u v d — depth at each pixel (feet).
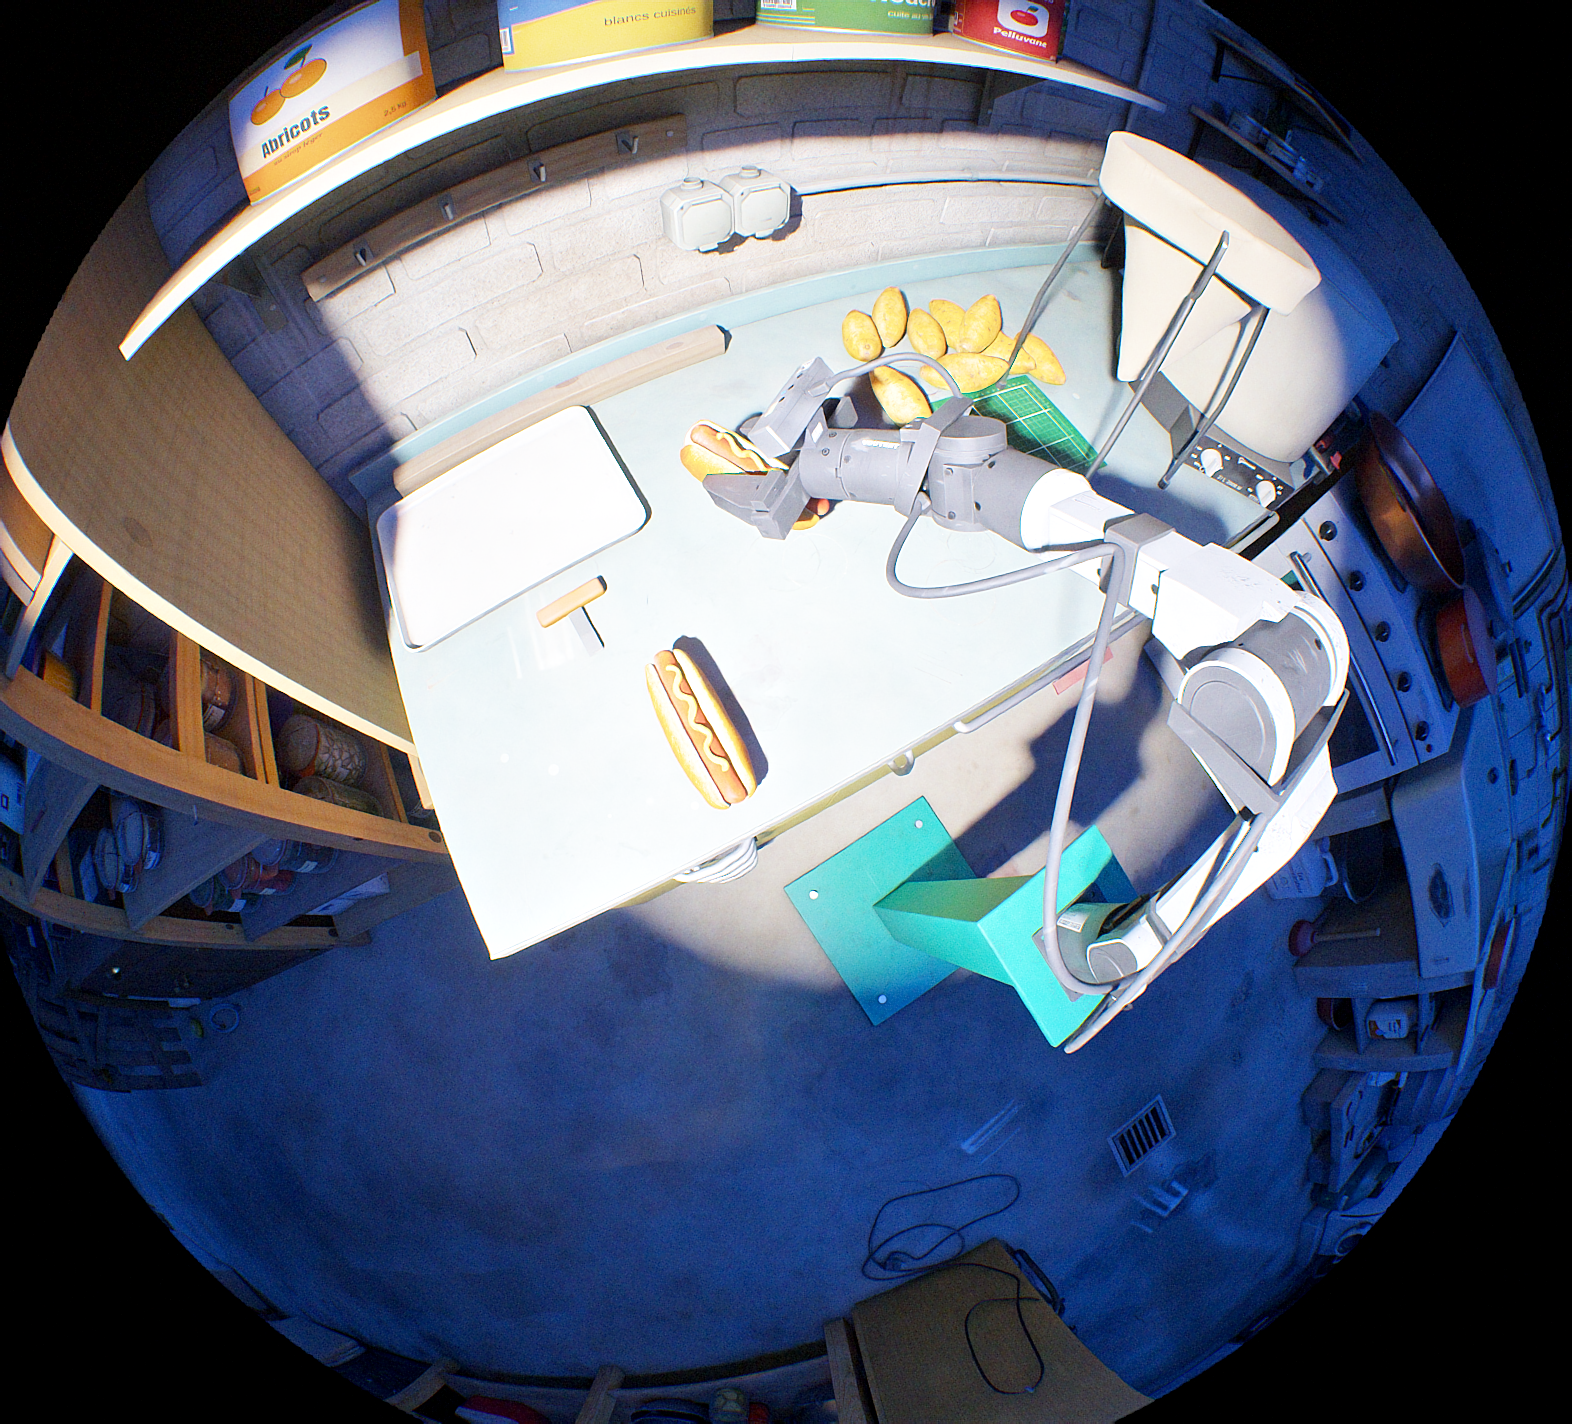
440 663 1.870
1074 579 1.986
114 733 0.903
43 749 0.559
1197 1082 3.649
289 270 1.102
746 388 2.262
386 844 2.469
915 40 0.775
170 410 0.824
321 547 1.740
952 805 4.582
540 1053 3.905
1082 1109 3.689
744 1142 3.704
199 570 0.951
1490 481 1.329
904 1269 3.211
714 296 2.268
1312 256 0.982
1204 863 0.894
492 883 1.640
